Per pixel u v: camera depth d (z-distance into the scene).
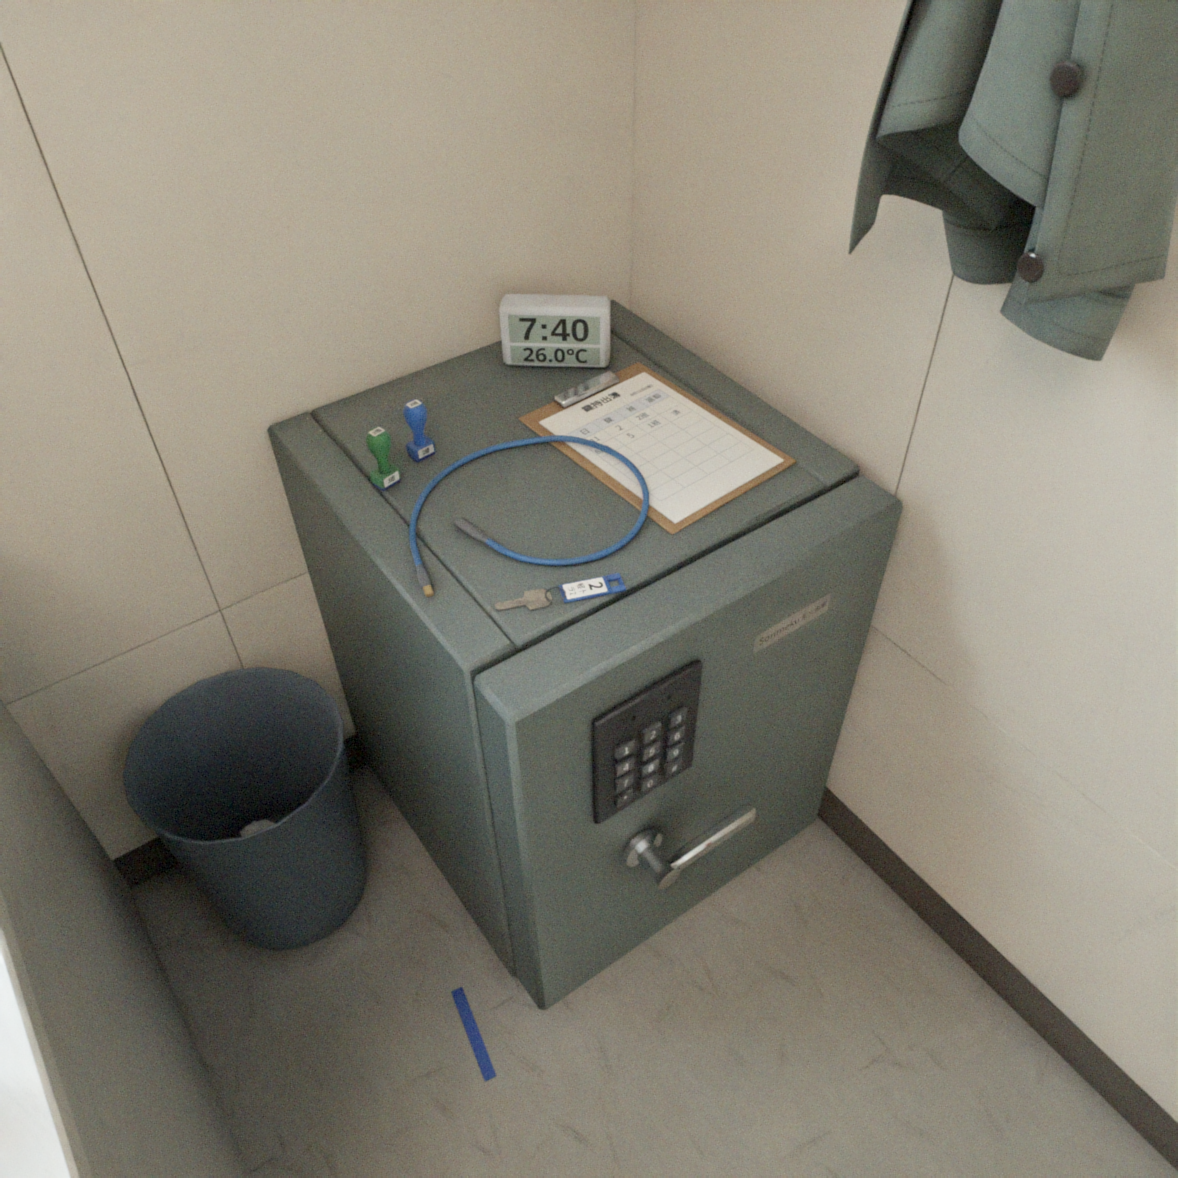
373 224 0.990
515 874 0.973
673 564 0.893
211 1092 1.088
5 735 0.944
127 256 0.869
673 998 1.233
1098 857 0.989
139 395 0.950
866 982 1.244
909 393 0.938
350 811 1.212
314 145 0.909
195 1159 0.807
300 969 1.263
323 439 1.027
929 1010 1.218
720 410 1.064
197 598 1.130
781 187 0.961
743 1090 1.155
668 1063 1.177
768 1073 1.168
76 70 0.765
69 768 1.163
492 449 1.004
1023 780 1.033
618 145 1.108
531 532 0.921
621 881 1.082
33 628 1.028
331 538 1.009
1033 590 0.914
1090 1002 1.093
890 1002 1.226
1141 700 0.865
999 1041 1.191
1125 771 0.913
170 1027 1.037
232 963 1.269
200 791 1.264
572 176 1.096
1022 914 1.127
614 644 0.826
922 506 0.987
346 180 0.947
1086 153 0.539
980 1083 1.157
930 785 1.169
